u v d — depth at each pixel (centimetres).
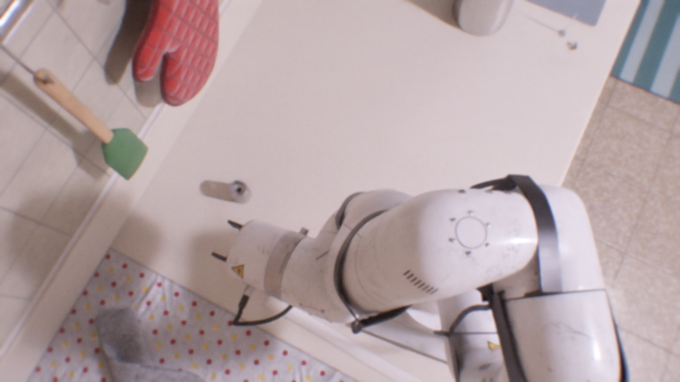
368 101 97.3
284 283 59.5
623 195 186.7
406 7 102.1
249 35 100.7
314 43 100.2
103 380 85.5
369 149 95.1
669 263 180.8
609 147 191.0
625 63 198.5
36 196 68.3
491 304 43.7
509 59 99.3
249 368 85.9
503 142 95.3
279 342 86.8
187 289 89.0
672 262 180.9
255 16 101.7
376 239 43.1
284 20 101.4
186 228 91.6
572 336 38.9
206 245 90.9
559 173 93.9
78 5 59.7
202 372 85.7
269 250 61.7
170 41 68.4
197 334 87.2
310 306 59.0
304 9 102.0
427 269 38.5
